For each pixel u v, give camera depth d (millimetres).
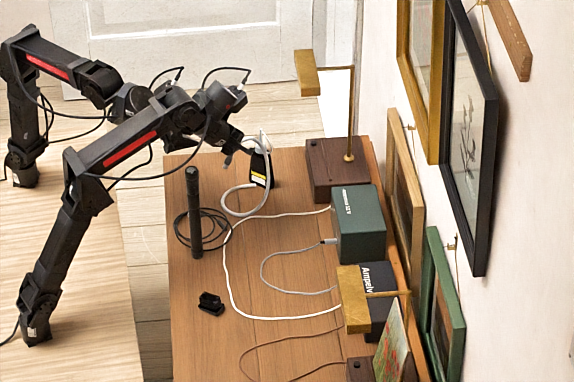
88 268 2730
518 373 1806
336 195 2639
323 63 4329
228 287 2559
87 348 2555
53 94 4243
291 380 2374
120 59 4128
